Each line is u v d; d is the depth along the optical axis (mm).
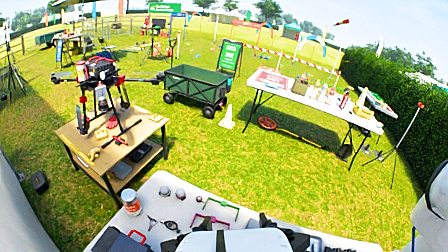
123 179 1309
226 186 1672
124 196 534
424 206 130
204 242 132
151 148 1665
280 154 2196
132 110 1591
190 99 3020
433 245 104
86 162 980
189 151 1964
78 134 1169
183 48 6428
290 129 2740
